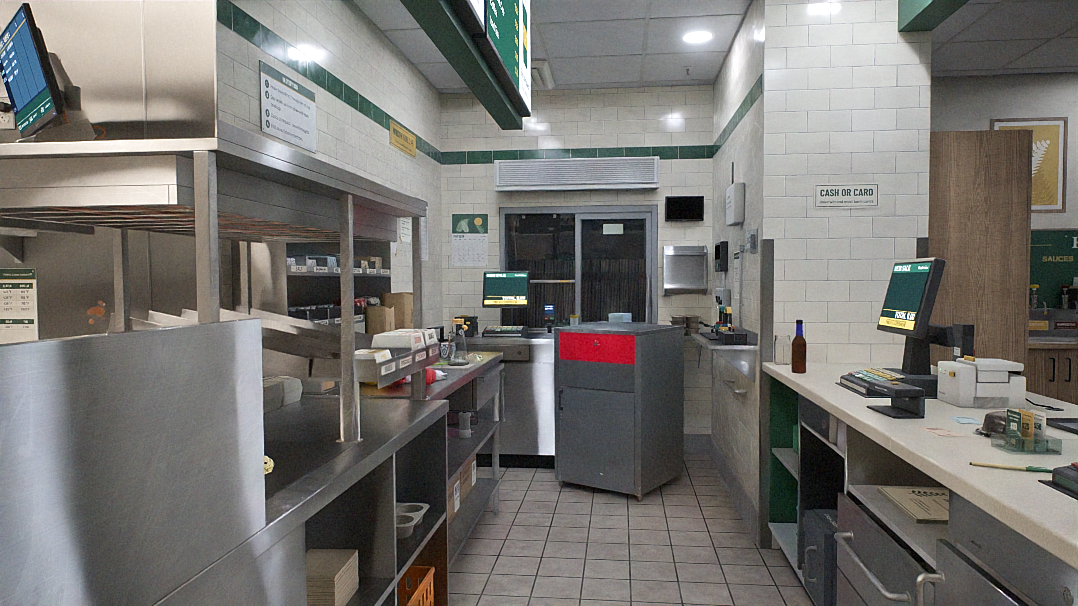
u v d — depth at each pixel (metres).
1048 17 3.827
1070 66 4.713
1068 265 4.886
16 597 0.665
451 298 5.390
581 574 3.094
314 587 1.585
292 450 1.629
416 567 2.242
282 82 2.829
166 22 2.396
